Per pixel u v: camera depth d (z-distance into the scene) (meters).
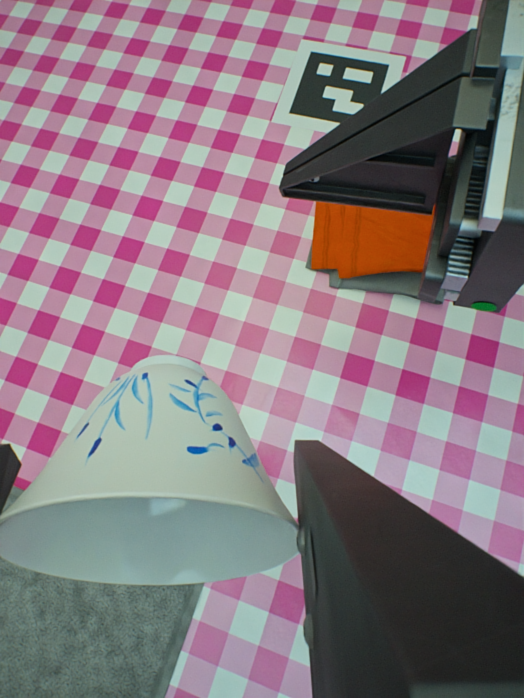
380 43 0.416
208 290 0.361
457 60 0.150
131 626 0.295
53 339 0.360
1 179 0.408
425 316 0.341
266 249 0.367
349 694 0.052
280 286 0.357
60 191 0.399
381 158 0.184
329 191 0.214
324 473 0.088
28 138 0.419
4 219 0.396
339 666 0.058
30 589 0.306
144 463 0.103
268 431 0.327
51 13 0.462
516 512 0.299
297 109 0.402
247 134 0.399
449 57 0.154
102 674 0.288
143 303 0.363
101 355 0.353
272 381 0.336
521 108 0.138
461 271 0.167
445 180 0.185
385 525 0.061
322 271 0.355
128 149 0.406
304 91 0.407
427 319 0.340
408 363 0.332
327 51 0.418
